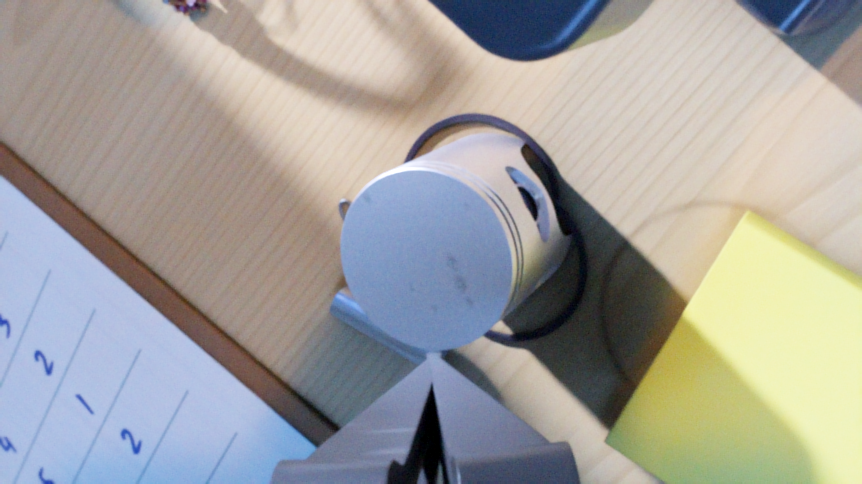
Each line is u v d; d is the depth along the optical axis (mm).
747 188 289
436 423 236
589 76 299
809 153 280
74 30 368
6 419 424
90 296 389
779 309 283
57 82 377
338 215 343
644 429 307
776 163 284
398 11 318
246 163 352
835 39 271
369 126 331
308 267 352
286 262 355
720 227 294
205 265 369
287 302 359
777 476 294
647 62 292
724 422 297
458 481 178
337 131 336
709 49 284
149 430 393
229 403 374
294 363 364
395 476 187
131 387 392
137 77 362
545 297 321
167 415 388
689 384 298
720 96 286
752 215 287
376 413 219
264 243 357
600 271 312
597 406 323
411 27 317
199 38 348
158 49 356
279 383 366
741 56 281
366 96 329
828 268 277
